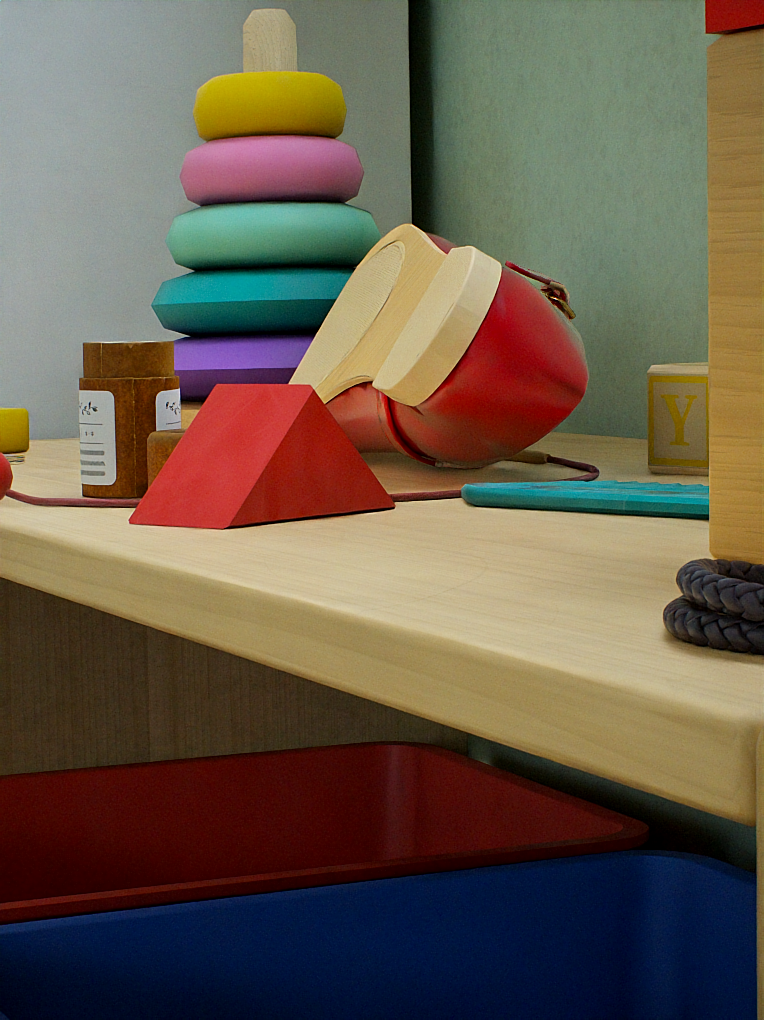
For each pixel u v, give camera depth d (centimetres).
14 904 84.1
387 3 119.3
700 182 100.0
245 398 65.4
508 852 90.9
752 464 51.1
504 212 115.8
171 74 115.1
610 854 90.2
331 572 51.4
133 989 82.0
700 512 62.4
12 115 112.1
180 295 99.7
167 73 115.0
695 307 100.8
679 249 101.7
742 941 85.6
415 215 124.6
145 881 109.2
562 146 110.3
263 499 63.0
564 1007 88.5
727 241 51.3
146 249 115.2
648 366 104.5
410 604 45.5
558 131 110.6
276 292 98.1
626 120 105.1
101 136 113.9
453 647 40.8
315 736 114.3
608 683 36.2
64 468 88.0
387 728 115.8
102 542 59.0
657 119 102.8
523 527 61.2
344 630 44.8
